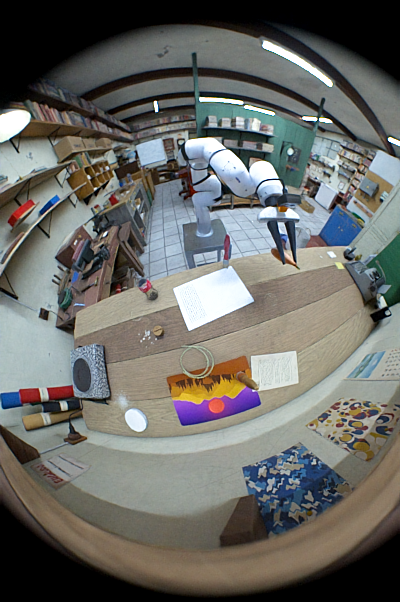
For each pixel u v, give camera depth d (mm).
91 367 352
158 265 1780
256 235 2014
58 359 503
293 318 504
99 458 126
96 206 1032
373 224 799
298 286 565
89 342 465
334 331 472
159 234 2086
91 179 697
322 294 548
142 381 415
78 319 512
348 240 1472
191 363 447
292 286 565
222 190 2127
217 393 402
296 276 588
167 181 3737
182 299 544
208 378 424
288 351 453
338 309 514
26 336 261
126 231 1257
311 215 2552
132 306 537
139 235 1742
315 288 561
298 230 1622
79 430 241
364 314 496
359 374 247
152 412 367
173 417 364
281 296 544
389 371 134
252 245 1908
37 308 392
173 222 2227
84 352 374
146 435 321
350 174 1411
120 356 449
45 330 444
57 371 453
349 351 426
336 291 556
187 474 139
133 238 1579
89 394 306
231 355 456
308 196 3327
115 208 1155
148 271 1744
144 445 261
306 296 544
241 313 517
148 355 459
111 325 502
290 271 599
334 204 2462
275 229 268
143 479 103
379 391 119
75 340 463
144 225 1985
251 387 234
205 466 166
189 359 452
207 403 388
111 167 1051
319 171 2409
